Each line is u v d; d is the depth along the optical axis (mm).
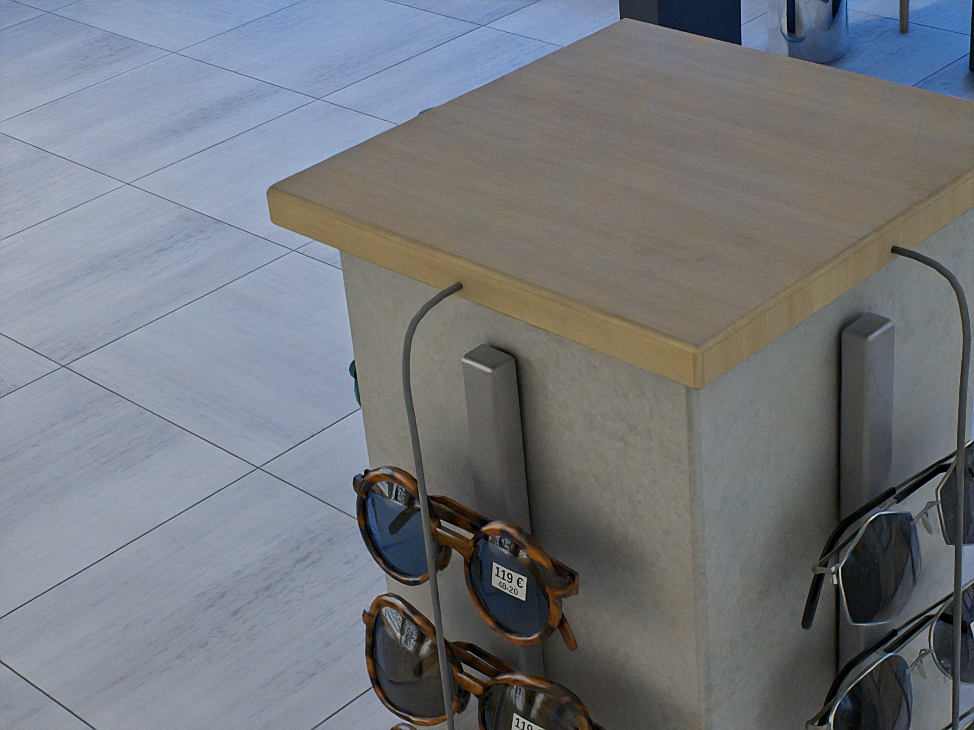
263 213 4223
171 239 4149
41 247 4171
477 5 5265
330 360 3630
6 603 3046
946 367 881
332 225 825
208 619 2963
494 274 762
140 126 4720
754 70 917
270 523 3175
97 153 4597
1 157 4626
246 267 4001
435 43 5040
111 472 3355
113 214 4287
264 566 3071
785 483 808
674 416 750
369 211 819
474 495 872
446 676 846
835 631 881
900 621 927
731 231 773
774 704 860
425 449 884
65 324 3850
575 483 814
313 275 3942
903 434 871
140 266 4048
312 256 4018
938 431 895
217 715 2764
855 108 868
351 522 3157
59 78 5056
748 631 823
